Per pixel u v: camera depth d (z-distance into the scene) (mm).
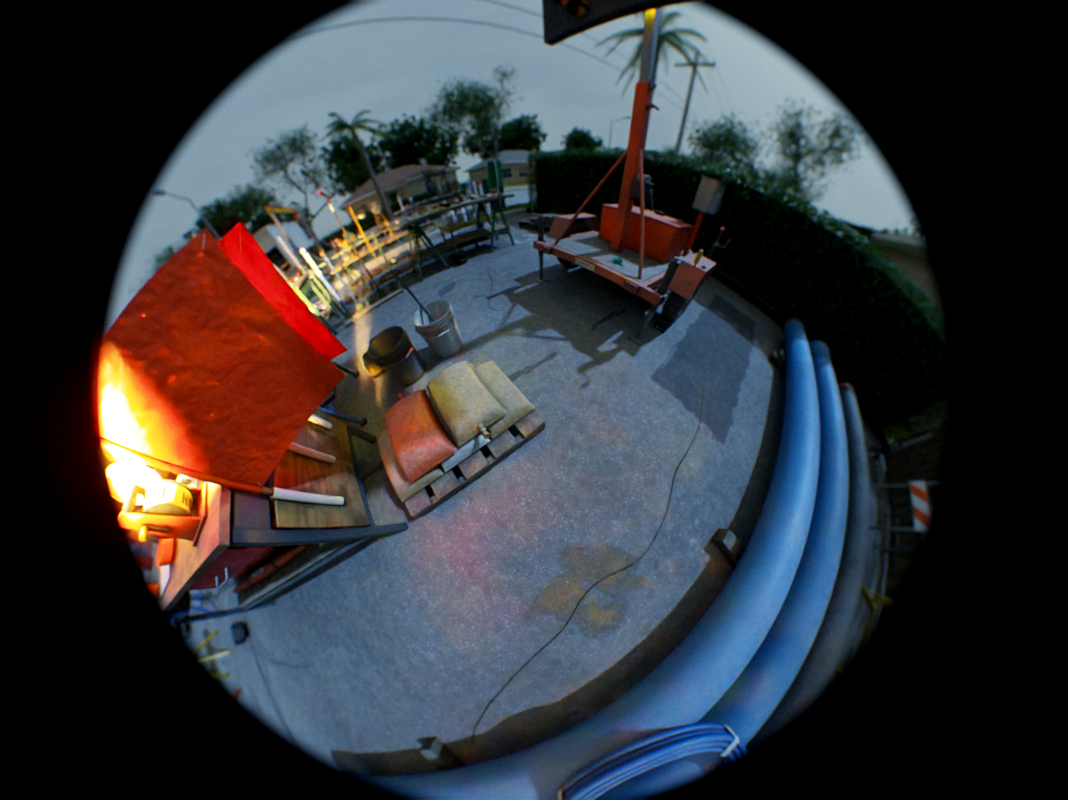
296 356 270
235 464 163
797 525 318
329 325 1699
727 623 251
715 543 613
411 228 1974
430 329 1126
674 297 1179
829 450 455
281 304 257
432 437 759
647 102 354
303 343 276
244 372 170
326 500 426
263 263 170
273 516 515
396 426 785
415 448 732
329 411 894
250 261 146
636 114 445
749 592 287
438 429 797
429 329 1124
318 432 590
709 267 946
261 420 221
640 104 379
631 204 996
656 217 1090
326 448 593
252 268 158
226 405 143
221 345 117
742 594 303
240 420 174
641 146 613
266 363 211
